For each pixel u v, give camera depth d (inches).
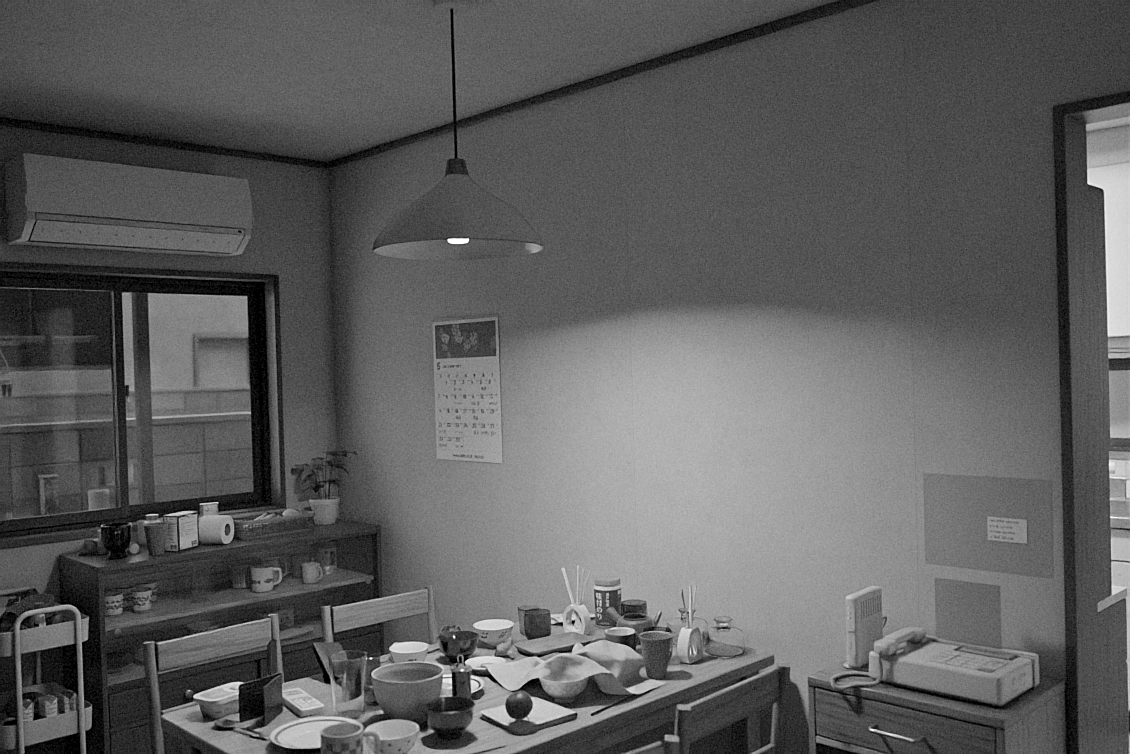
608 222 125.55
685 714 78.68
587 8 101.95
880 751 86.76
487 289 142.49
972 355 93.29
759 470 110.54
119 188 138.25
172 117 139.03
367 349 164.46
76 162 135.11
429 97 133.05
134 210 139.63
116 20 101.15
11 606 127.75
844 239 102.35
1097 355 99.44
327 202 171.29
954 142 93.91
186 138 151.31
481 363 143.69
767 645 110.42
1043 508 89.08
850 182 101.68
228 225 149.31
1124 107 84.41
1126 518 151.46
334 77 122.86
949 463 95.15
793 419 107.26
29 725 122.00
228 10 99.44
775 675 88.77
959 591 89.91
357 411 167.09
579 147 128.76
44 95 126.46
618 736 92.73
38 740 122.79
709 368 115.02
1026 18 88.91
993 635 87.83
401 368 157.85
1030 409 89.67
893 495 99.32
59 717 124.40
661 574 121.01
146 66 116.22
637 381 122.87
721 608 114.76
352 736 76.24
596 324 127.52
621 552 125.56
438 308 150.67
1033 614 89.97
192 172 154.87
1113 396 179.72
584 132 128.06
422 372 153.96
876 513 100.68
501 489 141.56
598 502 128.15
